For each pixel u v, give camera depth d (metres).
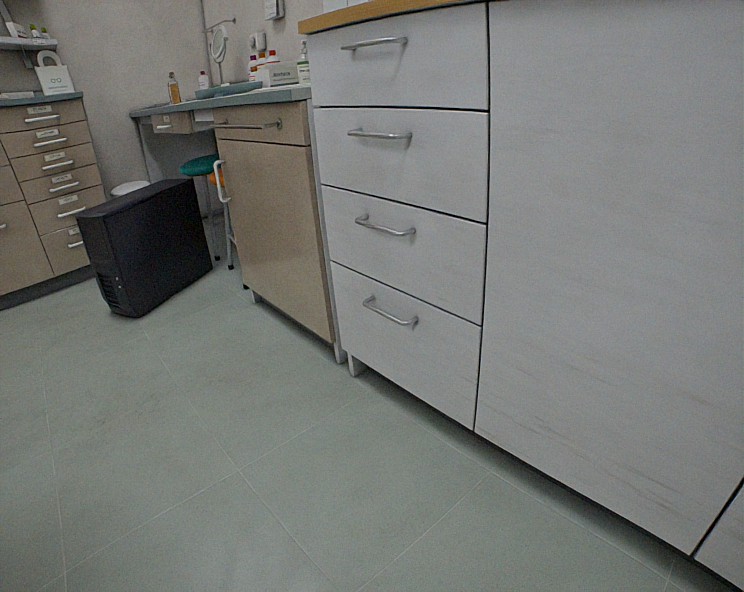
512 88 0.522
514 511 0.763
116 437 0.969
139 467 0.884
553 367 0.636
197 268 1.802
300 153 0.964
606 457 0.609
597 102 0.447
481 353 0.747
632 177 0.450
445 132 0.632
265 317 1.497
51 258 1.721
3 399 1.097
